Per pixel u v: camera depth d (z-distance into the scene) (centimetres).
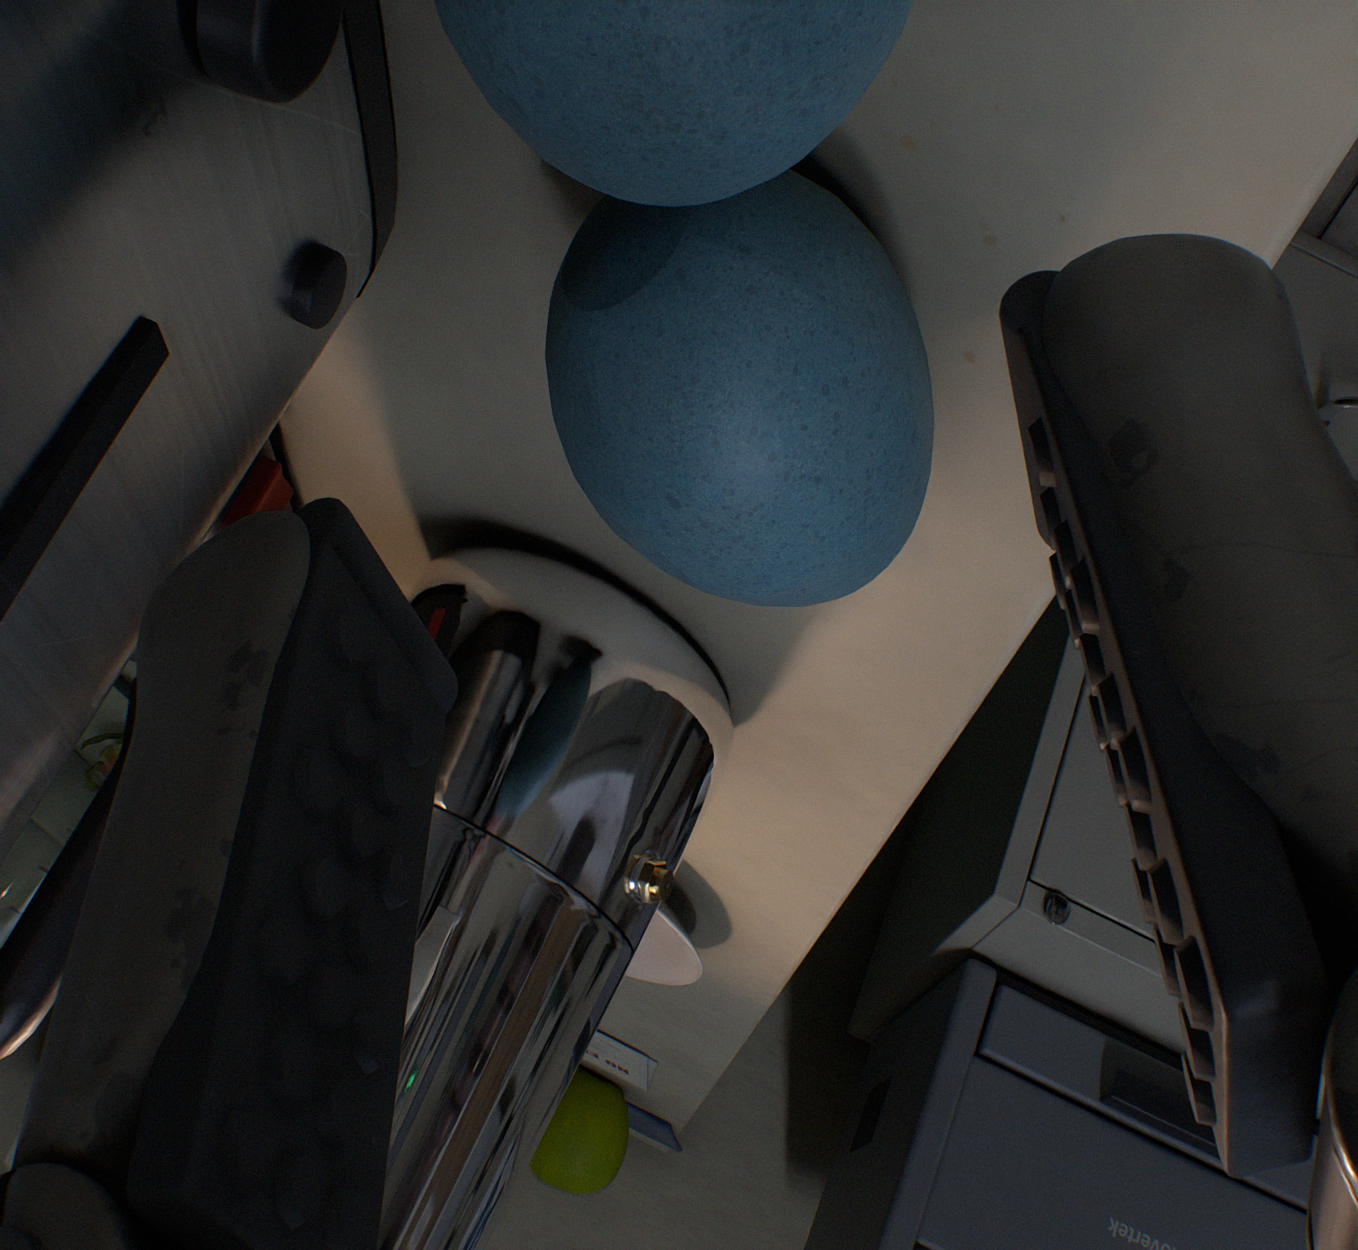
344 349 32.9
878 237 21.9
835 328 18.6
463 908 32.4
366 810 6.9
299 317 22.7
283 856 6.2
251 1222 5.3
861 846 44.2
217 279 20.0
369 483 38.5
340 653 7.0
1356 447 119.5
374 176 23.7
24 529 17.2
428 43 22.8
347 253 24.0
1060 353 6.0
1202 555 5.1
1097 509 5.5
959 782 140.1
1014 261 21.0
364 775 7.1
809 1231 146.4
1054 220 19.9
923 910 131.3
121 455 19.2
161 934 5.7
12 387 16.2
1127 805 5.5
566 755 33.9
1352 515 5.1
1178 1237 103.2
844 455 19.1
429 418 33.8
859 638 33.0
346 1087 6.1
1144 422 5.6
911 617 31.1
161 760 6.5
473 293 28.4
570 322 19.2
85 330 17.2
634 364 18.4
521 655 34.5
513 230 26.0
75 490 18.0
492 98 14.5
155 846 6.1
